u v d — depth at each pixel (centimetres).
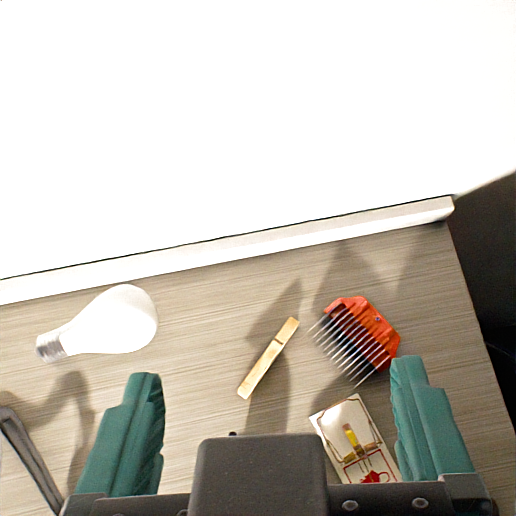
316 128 51.1
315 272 69.8
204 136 48.8
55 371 66.3
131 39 37.7
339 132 52.4
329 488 19.9
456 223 78.9
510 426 65.7
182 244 67.4
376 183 63.2
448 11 41.3
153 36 37.8
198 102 44.6
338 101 48.1
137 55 39.0
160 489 63.3
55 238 59.9
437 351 67.7
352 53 43.1
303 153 54.4
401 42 43.2
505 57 47.5
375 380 66.7
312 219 68.3
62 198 53.2
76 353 65.0
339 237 69.9
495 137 59.3
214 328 67.8
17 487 63.2
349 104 48.8
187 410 65.4
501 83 50.8
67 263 65.9
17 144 45.0
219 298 68.7
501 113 55.3
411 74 46.9
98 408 65.3
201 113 45.9
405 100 50.0
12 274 65.7
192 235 65.7
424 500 19.2
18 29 35.3
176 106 44.5
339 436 64.4
